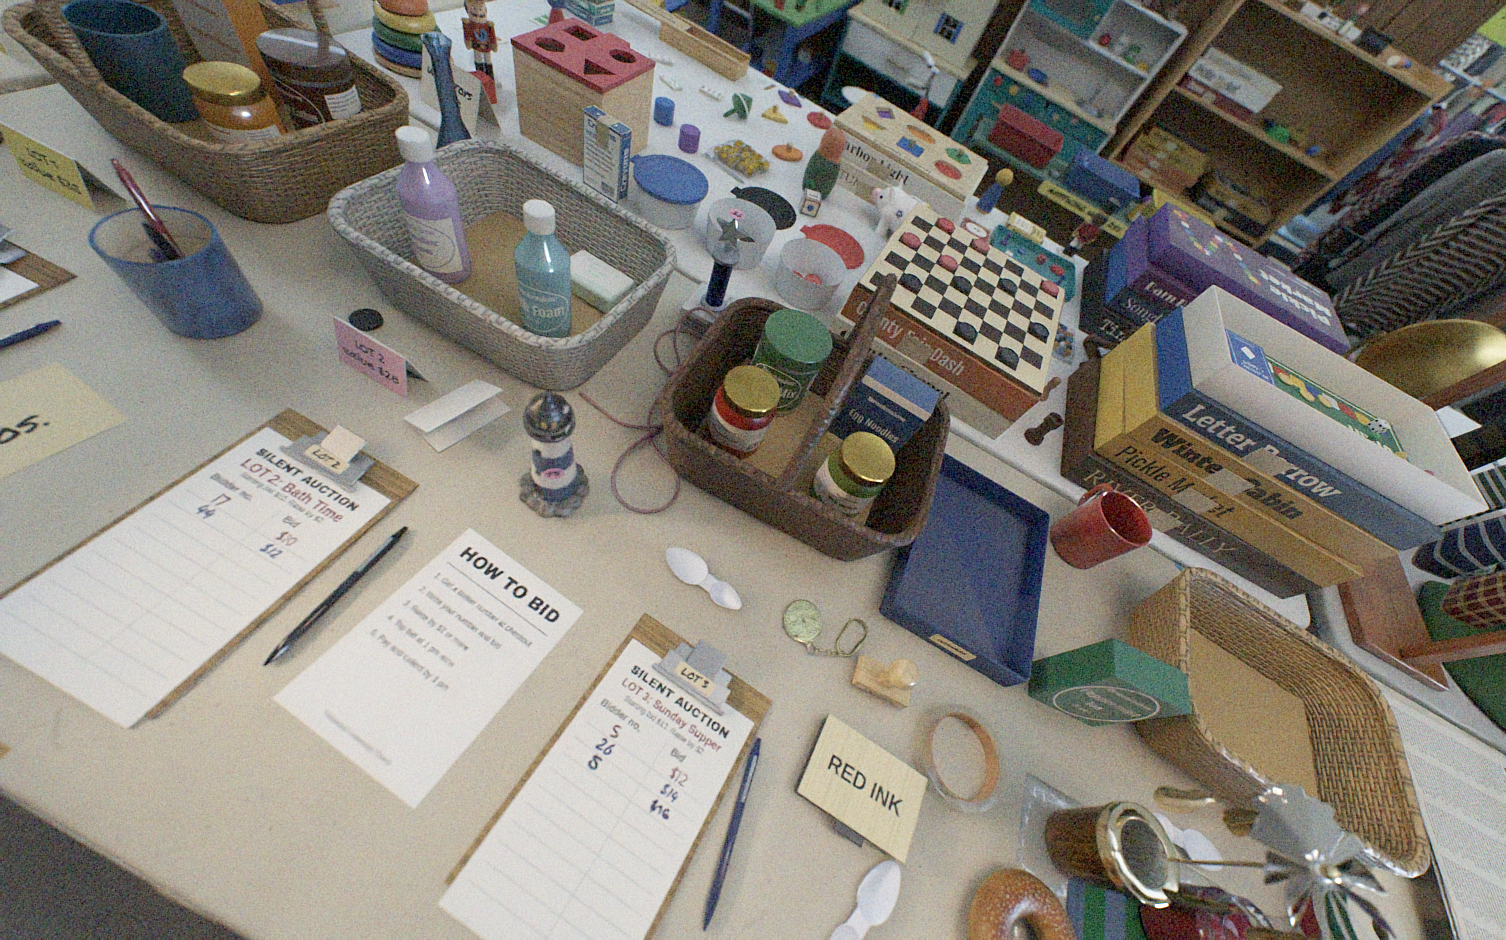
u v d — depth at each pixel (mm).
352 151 637
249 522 456
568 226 715
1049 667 584
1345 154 2450
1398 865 513
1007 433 831
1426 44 2243
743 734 484
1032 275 897
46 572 399
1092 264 1188
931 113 3151
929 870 473
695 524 585
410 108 817
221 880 346
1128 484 776
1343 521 694
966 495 729
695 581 545
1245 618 672
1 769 343
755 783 469
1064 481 810
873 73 3034
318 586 449
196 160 543
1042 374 748
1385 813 572
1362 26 2280
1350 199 2832
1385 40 2195
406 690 429
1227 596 666
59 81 572
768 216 851
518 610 485
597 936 384
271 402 518
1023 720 578
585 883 397
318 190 633
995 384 741
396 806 391
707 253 844
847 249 969
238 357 531
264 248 607
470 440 558
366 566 461
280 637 423
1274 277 1004
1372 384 752
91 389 475
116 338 506
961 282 803
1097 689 528
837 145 947
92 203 562
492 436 568
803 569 596
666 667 488
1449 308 2419
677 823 434
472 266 647
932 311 749
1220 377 647
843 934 429
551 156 856
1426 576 974
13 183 558
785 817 462
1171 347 755
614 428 619
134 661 387
